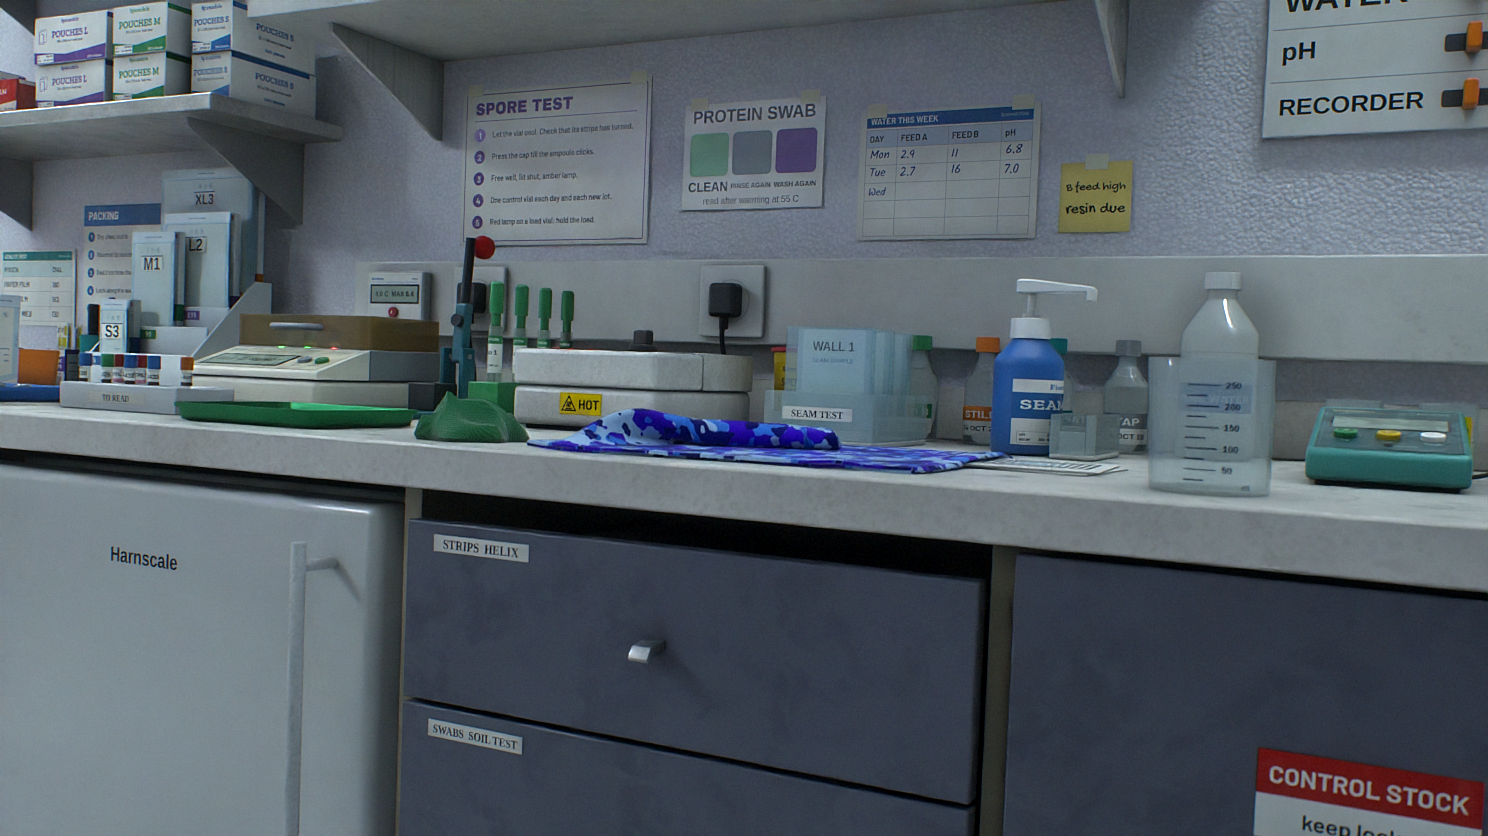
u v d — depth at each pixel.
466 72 1.742
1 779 1.251
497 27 1.565
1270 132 1.268
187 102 1.655
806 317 1.466
